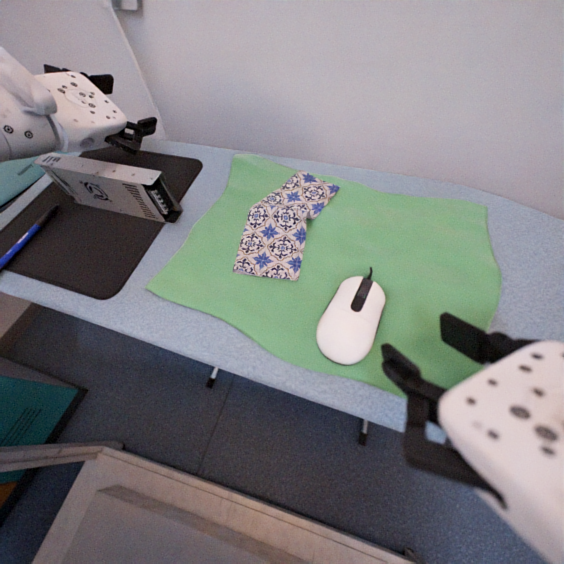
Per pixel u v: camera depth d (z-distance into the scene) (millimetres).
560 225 383
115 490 835
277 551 759
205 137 613
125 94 585
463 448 152
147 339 355
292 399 1104
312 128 513
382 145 497
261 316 351
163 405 1133
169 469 903
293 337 334
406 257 377
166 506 827
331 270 377
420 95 414
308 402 1093
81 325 1351
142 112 611
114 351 1269
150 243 427
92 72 568
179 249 415
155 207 415
